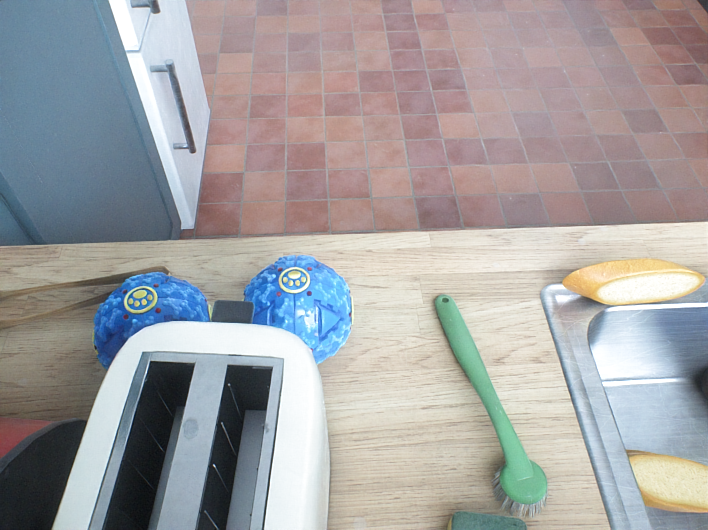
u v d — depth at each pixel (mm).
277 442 384
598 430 588
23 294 670
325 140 2215
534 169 2137
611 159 2177
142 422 402
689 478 691
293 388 407
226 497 434
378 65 2514
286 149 2180
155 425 435
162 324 438
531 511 525
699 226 761
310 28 2680
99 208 1125
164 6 1617
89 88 1098
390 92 2400
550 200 2043
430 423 592
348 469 562
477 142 2222
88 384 611
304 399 403
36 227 859
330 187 2063
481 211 2005
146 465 420
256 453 450
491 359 637
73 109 1022
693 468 699
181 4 1826
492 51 2593
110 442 382
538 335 657
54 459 468
